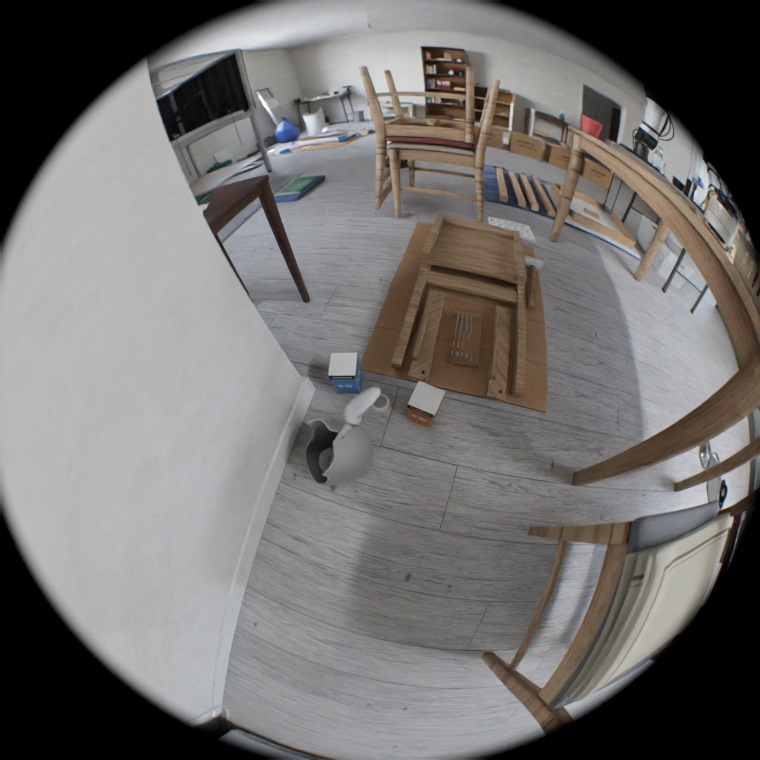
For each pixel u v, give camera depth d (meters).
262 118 2.867
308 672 0.407
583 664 0.096
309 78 2.744
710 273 0.136
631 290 0.976
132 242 0.198
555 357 0.836
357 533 0.651
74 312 0.142
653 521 0.190
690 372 0.698
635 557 0.172
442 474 0.707
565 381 0.790
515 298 0.912
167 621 0.242
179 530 0.355
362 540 0.640
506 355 0.827
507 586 0.522
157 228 0.228
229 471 0.514
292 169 2.034
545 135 2.703
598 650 0.098
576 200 1.448
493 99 0.532
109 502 0.205
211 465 0.454
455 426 0.767
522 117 2.684
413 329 0.930
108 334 0.205
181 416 0.366
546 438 0.713
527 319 0.914
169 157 0.179
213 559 0.451
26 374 0.076
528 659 0.351
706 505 0.141
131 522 0.242
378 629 0.501
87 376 0.179
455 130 0.750
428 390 0.697
